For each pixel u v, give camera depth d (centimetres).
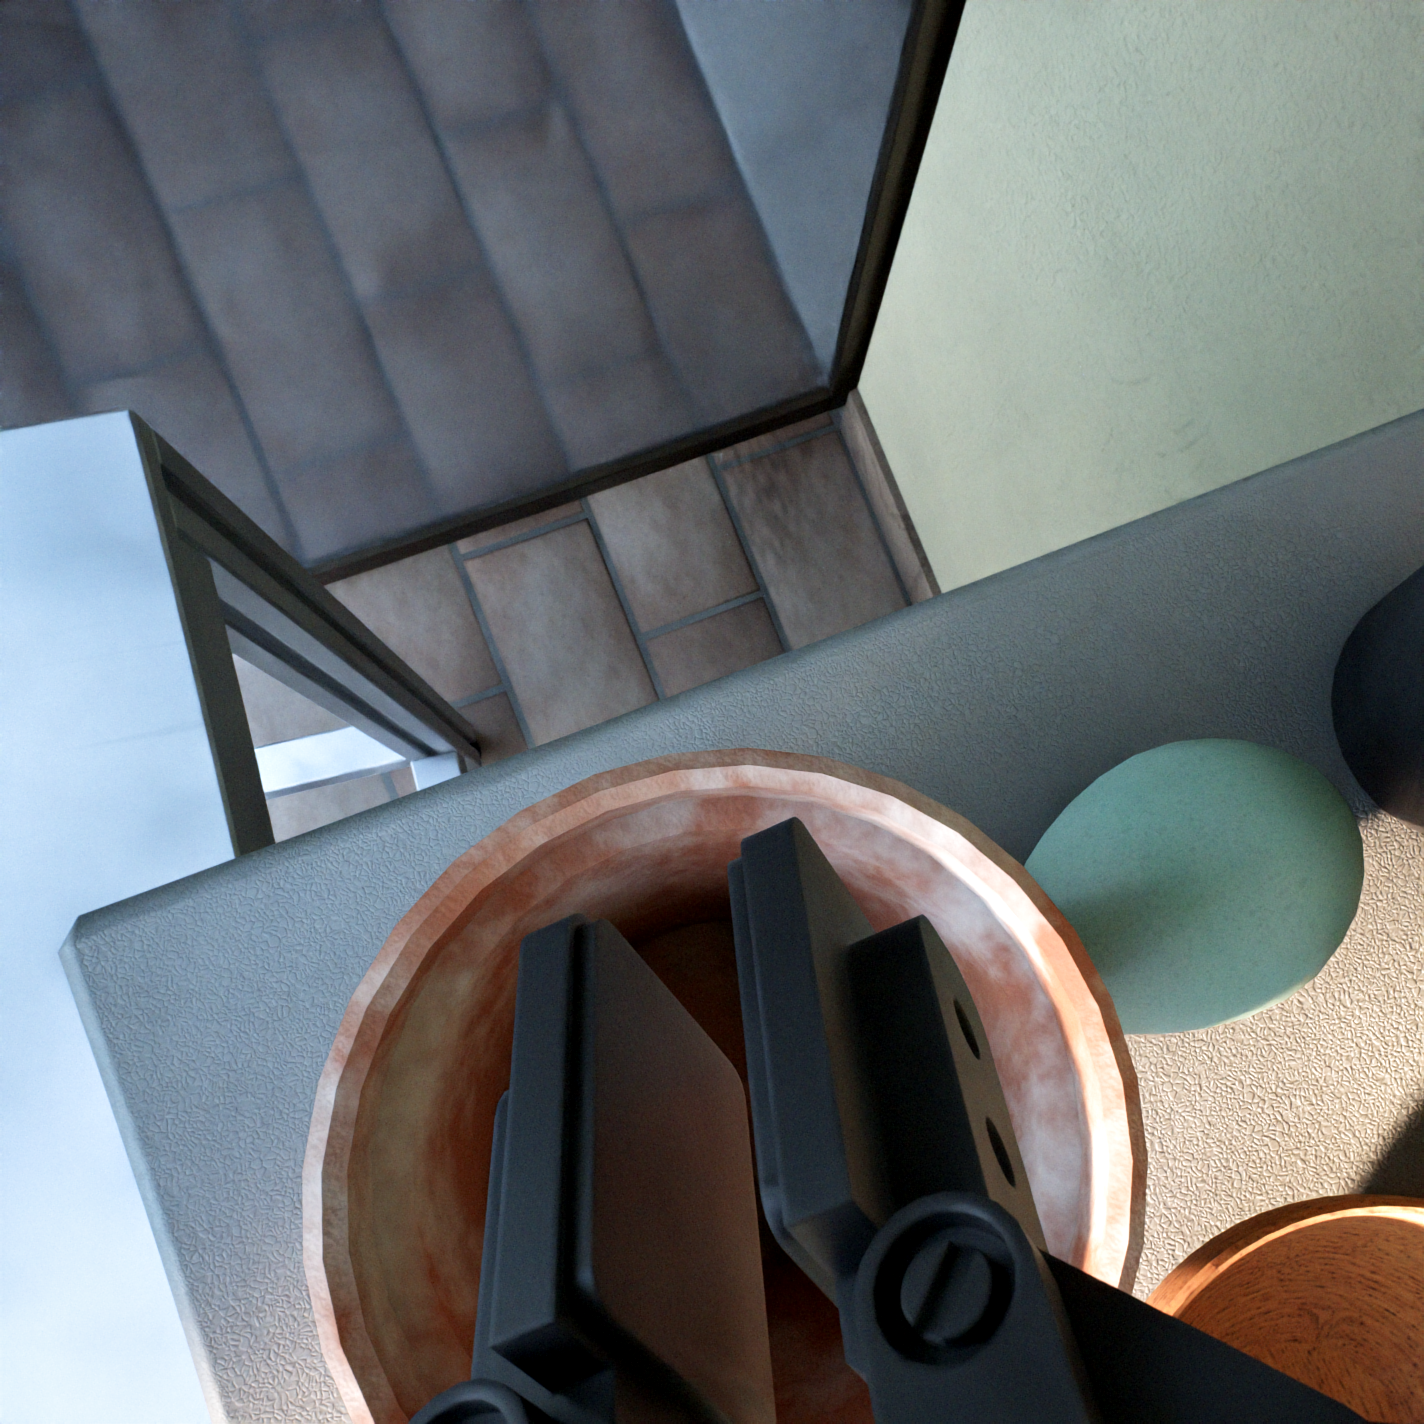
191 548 51.7
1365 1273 29.2
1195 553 33.1
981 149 76.6
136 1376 44.8
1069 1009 21.1
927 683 32.0
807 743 31.5
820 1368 24.3
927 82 79.8
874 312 108.1
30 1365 44.6
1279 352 55.9
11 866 46.4
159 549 48.3
